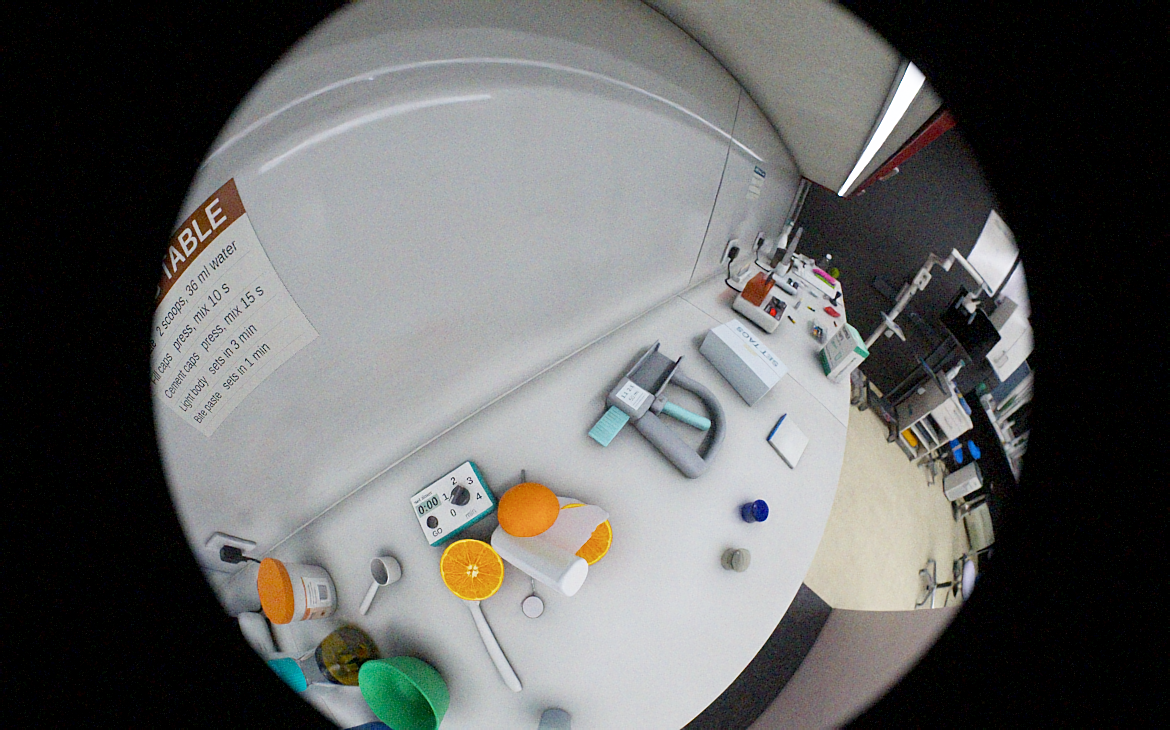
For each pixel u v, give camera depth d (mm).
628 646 139
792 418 334
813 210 1303
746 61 102
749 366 329
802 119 191
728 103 202
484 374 293
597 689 99
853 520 763
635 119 171
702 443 309
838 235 1227
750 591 168
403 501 224
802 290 709
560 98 120
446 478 236
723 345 367
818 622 412
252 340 59
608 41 83
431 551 191
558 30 62
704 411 343
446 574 153
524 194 176
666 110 176
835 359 381
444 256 166
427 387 236
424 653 97
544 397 349
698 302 542
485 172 139
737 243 644
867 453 1061
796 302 625
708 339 395
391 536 189
